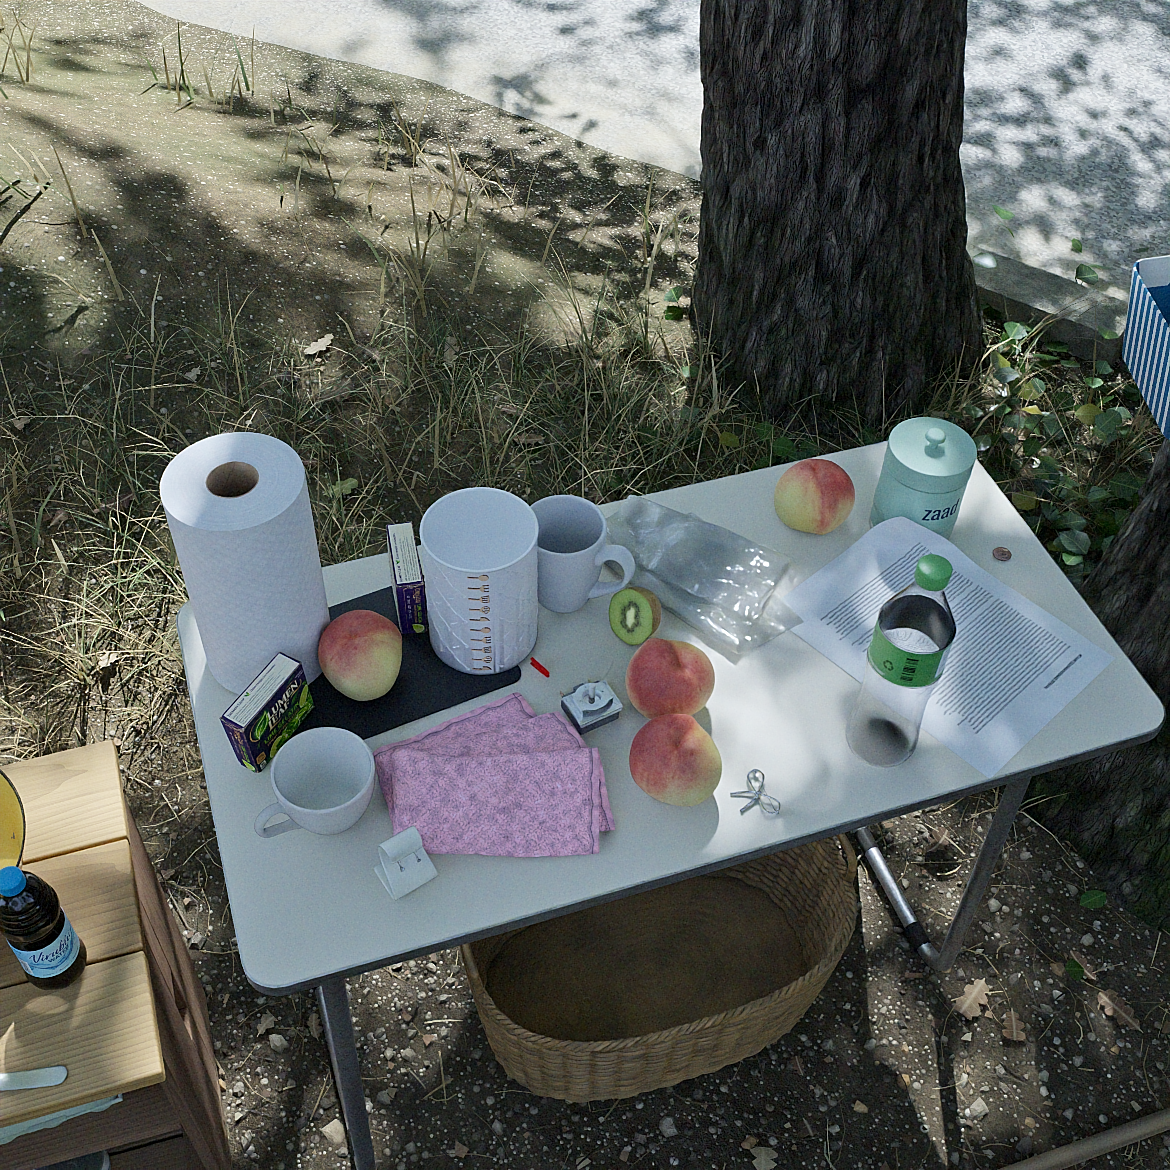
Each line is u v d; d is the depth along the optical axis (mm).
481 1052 1791
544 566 1330
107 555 2131
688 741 1208
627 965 1867
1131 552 1803
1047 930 1928
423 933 1158
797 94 2194
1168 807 1866
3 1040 1248
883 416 2472
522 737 1269
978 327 2654
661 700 1259
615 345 2605
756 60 2195
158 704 2069
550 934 1897
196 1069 1557
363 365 2397
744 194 2353
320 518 2236
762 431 2429
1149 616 1768
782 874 1900
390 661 1281
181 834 1993
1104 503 2436
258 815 1159
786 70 2177
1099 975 1882
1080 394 2674
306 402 2324
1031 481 2501
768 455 2481
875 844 1985
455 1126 1731
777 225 2345
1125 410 2621
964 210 2546
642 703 1272
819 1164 1706
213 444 1214
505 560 1239
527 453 2382
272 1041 1789
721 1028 1623
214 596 1210
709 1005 1830
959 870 1992
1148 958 1899
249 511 1159
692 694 1261
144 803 2011
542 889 1188
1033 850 2015
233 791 1249
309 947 1147
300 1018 1814
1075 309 2777
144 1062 1238
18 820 1311
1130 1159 1713
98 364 2237
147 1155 1674
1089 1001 1856
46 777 1440
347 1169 1693
